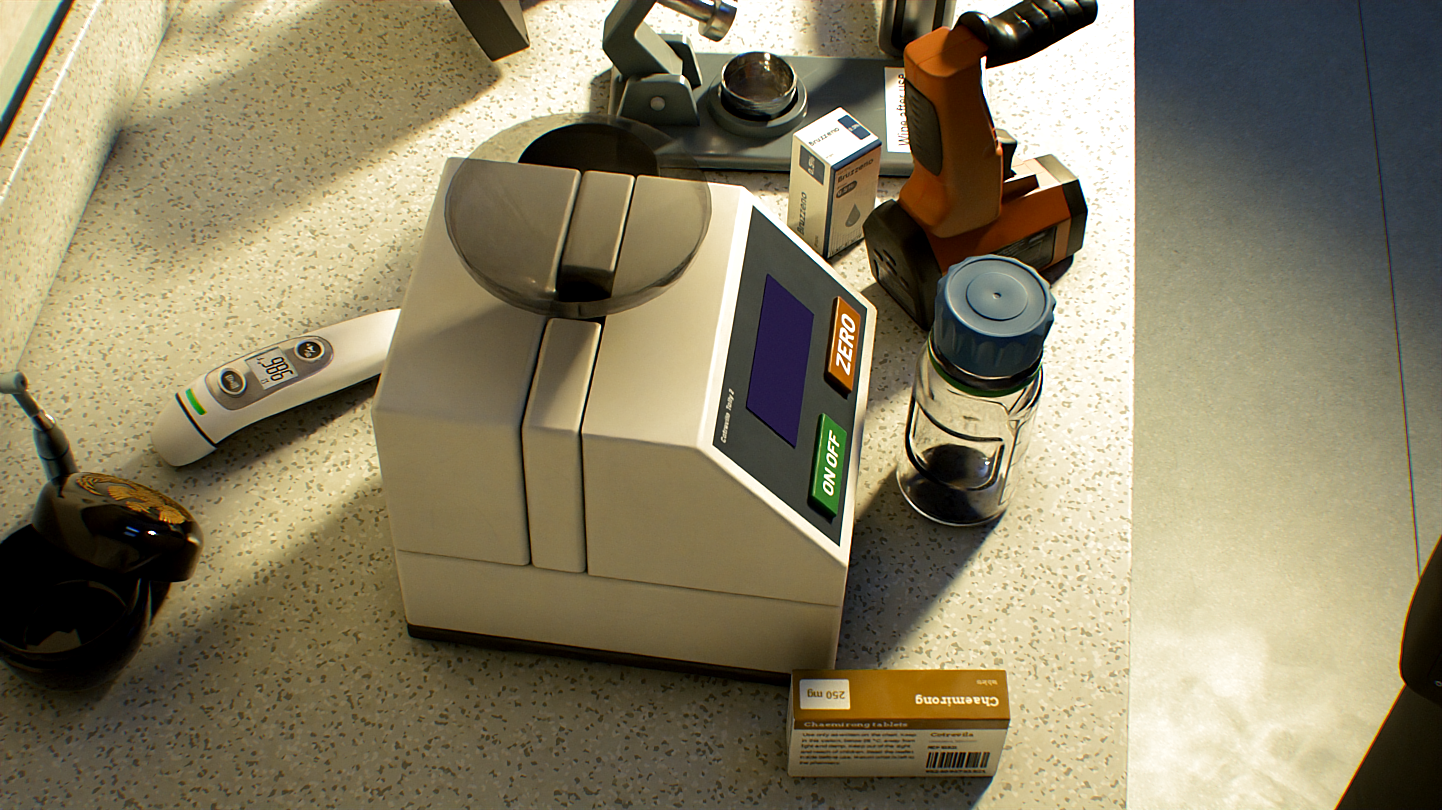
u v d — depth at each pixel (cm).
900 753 92.0
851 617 99.1
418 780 93.2
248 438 105.0
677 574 90.1
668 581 90.6
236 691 95.9
